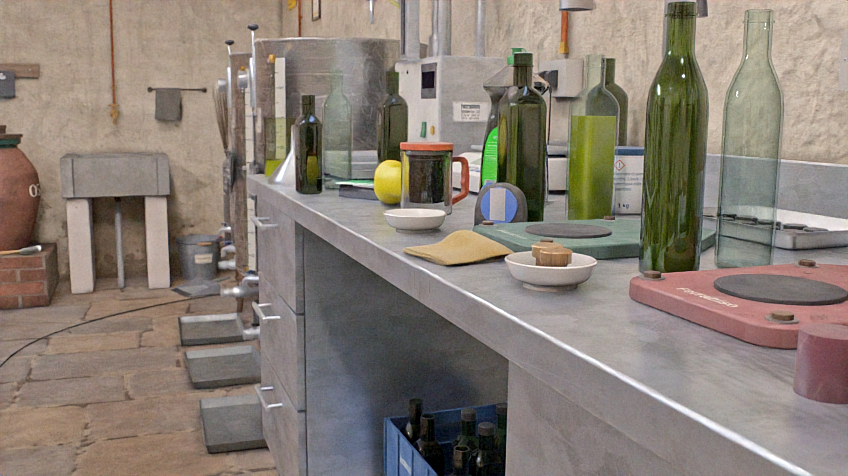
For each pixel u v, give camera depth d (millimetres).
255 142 2982
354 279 1715
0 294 4238
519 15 2126
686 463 457
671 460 471
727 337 606
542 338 616
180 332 3839
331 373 1728
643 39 1623
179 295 4653
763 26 1312
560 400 644
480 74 1904
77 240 4613
